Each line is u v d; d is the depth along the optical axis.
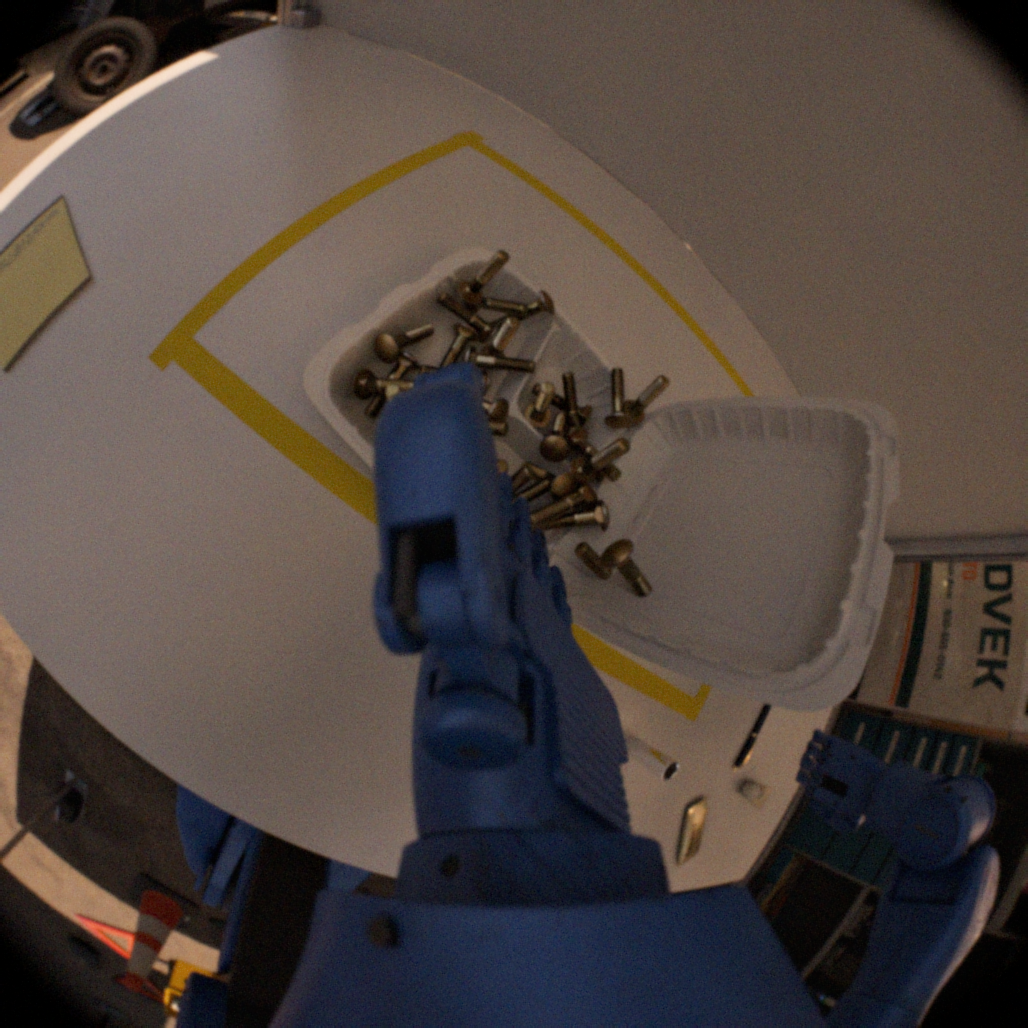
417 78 0.280
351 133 0.248
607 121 0.312
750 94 0.187
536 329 0.297
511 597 0.089
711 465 0.254
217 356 0.207
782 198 0.283
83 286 0.143
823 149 0.193
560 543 0.254
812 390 0.498
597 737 0.079
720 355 0.423
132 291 0.170
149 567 0.180
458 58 0.275
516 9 0.183
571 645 0.100
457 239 0.289
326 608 0.232
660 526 0.247
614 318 0.351
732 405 0.238
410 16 0.207
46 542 0.137
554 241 0.332
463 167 0.297
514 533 0.167
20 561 0.120
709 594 0.189
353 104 0.247
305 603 0.227
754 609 0.165
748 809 0.422
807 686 0.104
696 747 0.364
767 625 0.155
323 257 0.241
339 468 0.243
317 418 0.238
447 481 0.051
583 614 0.203
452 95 0.299
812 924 0.580
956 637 0.591
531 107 0.331
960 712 0.462
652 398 0.263
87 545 0.157
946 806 0.091
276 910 0.236
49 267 0.114
